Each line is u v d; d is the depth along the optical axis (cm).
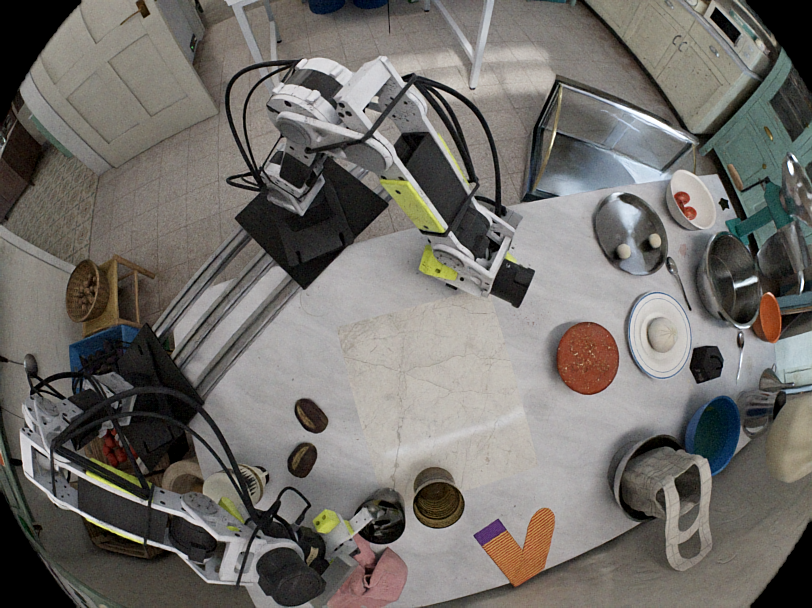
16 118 94.2
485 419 63.8
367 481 61.5
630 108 127.3
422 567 57.9
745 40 77.7
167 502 29.0
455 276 52.2
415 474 61.6
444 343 66.5
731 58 99.1
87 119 122.2
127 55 103.5
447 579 57.3
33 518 42.6
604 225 71.8
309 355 66.1
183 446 141.0
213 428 32.5
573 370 60.4
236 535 29.7
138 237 162.8
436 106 31.9
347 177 69.6
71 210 168.3
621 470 55.3
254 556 30.9
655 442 59.7
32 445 17.8
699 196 70.7
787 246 51.7
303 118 29.7
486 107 178.8
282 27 196.6
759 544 25.0
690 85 150.8
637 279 69.7
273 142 173.5
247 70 35.4
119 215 166.0
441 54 187.9
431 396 64.6
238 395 64.3
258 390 64.6
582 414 64.1
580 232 71.7
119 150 160.6
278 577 28.5
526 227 71.7
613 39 200.6
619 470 56.2
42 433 20.3
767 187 54.1
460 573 57.6
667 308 66.9
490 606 52.7
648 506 48.1
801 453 23.9
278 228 66.3
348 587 55.2
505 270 50.4
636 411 64.0
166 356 62.0
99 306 113.8
